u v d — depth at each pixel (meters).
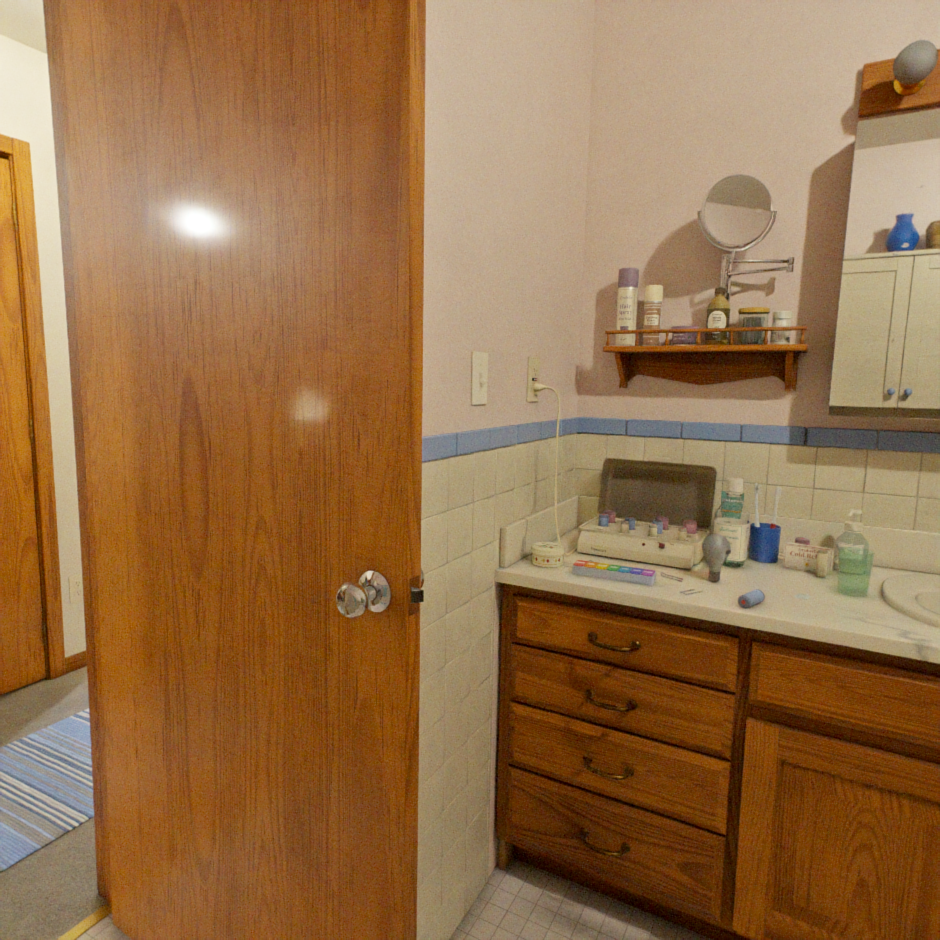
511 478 1.600
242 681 1.177
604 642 1.461
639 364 1.886
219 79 1.051
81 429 1.451
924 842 1.211
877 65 1.549
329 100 0.935
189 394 1.176
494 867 1.711
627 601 1.409
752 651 1.320
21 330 2.517
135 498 1.301
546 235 1.685
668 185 1.812
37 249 2.530
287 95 0.977
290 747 1.124
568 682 1.513
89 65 1.232
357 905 1.072
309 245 0.984
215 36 1.046
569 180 1.795
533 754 1.578
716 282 1.780
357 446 0.974
